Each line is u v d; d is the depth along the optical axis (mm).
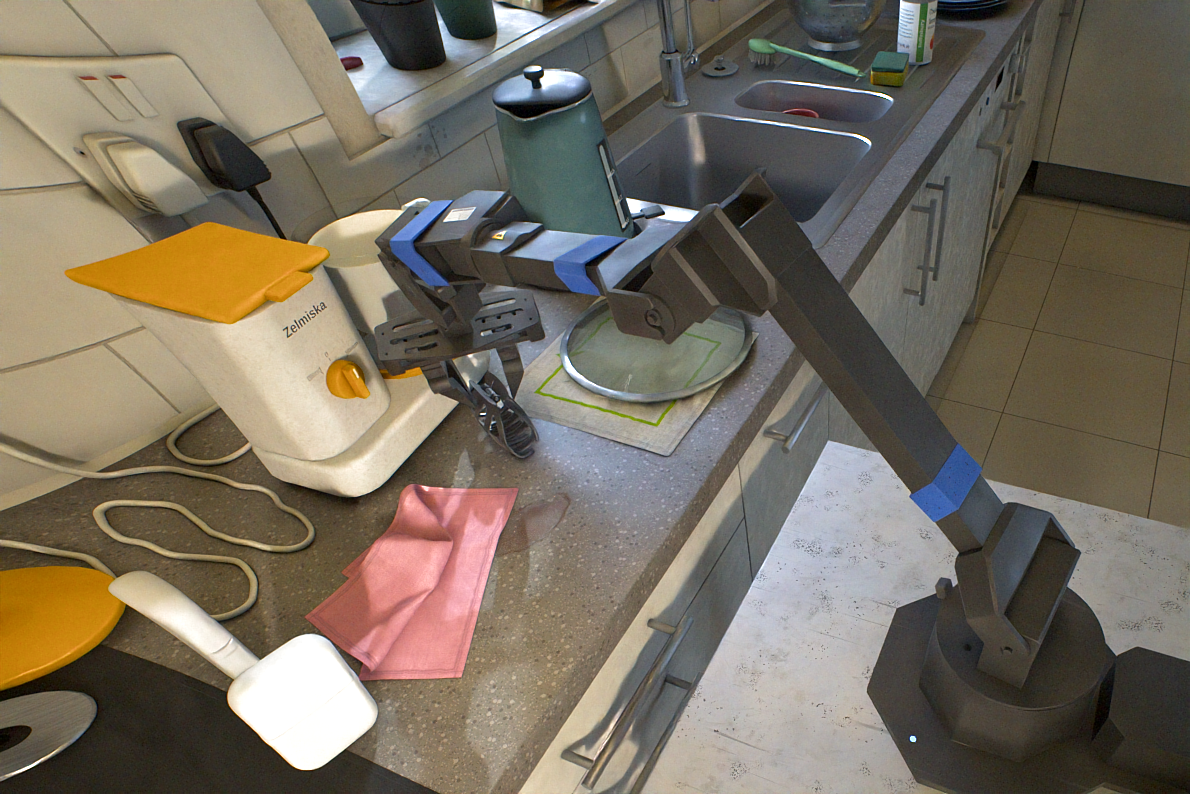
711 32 1600
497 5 1231
